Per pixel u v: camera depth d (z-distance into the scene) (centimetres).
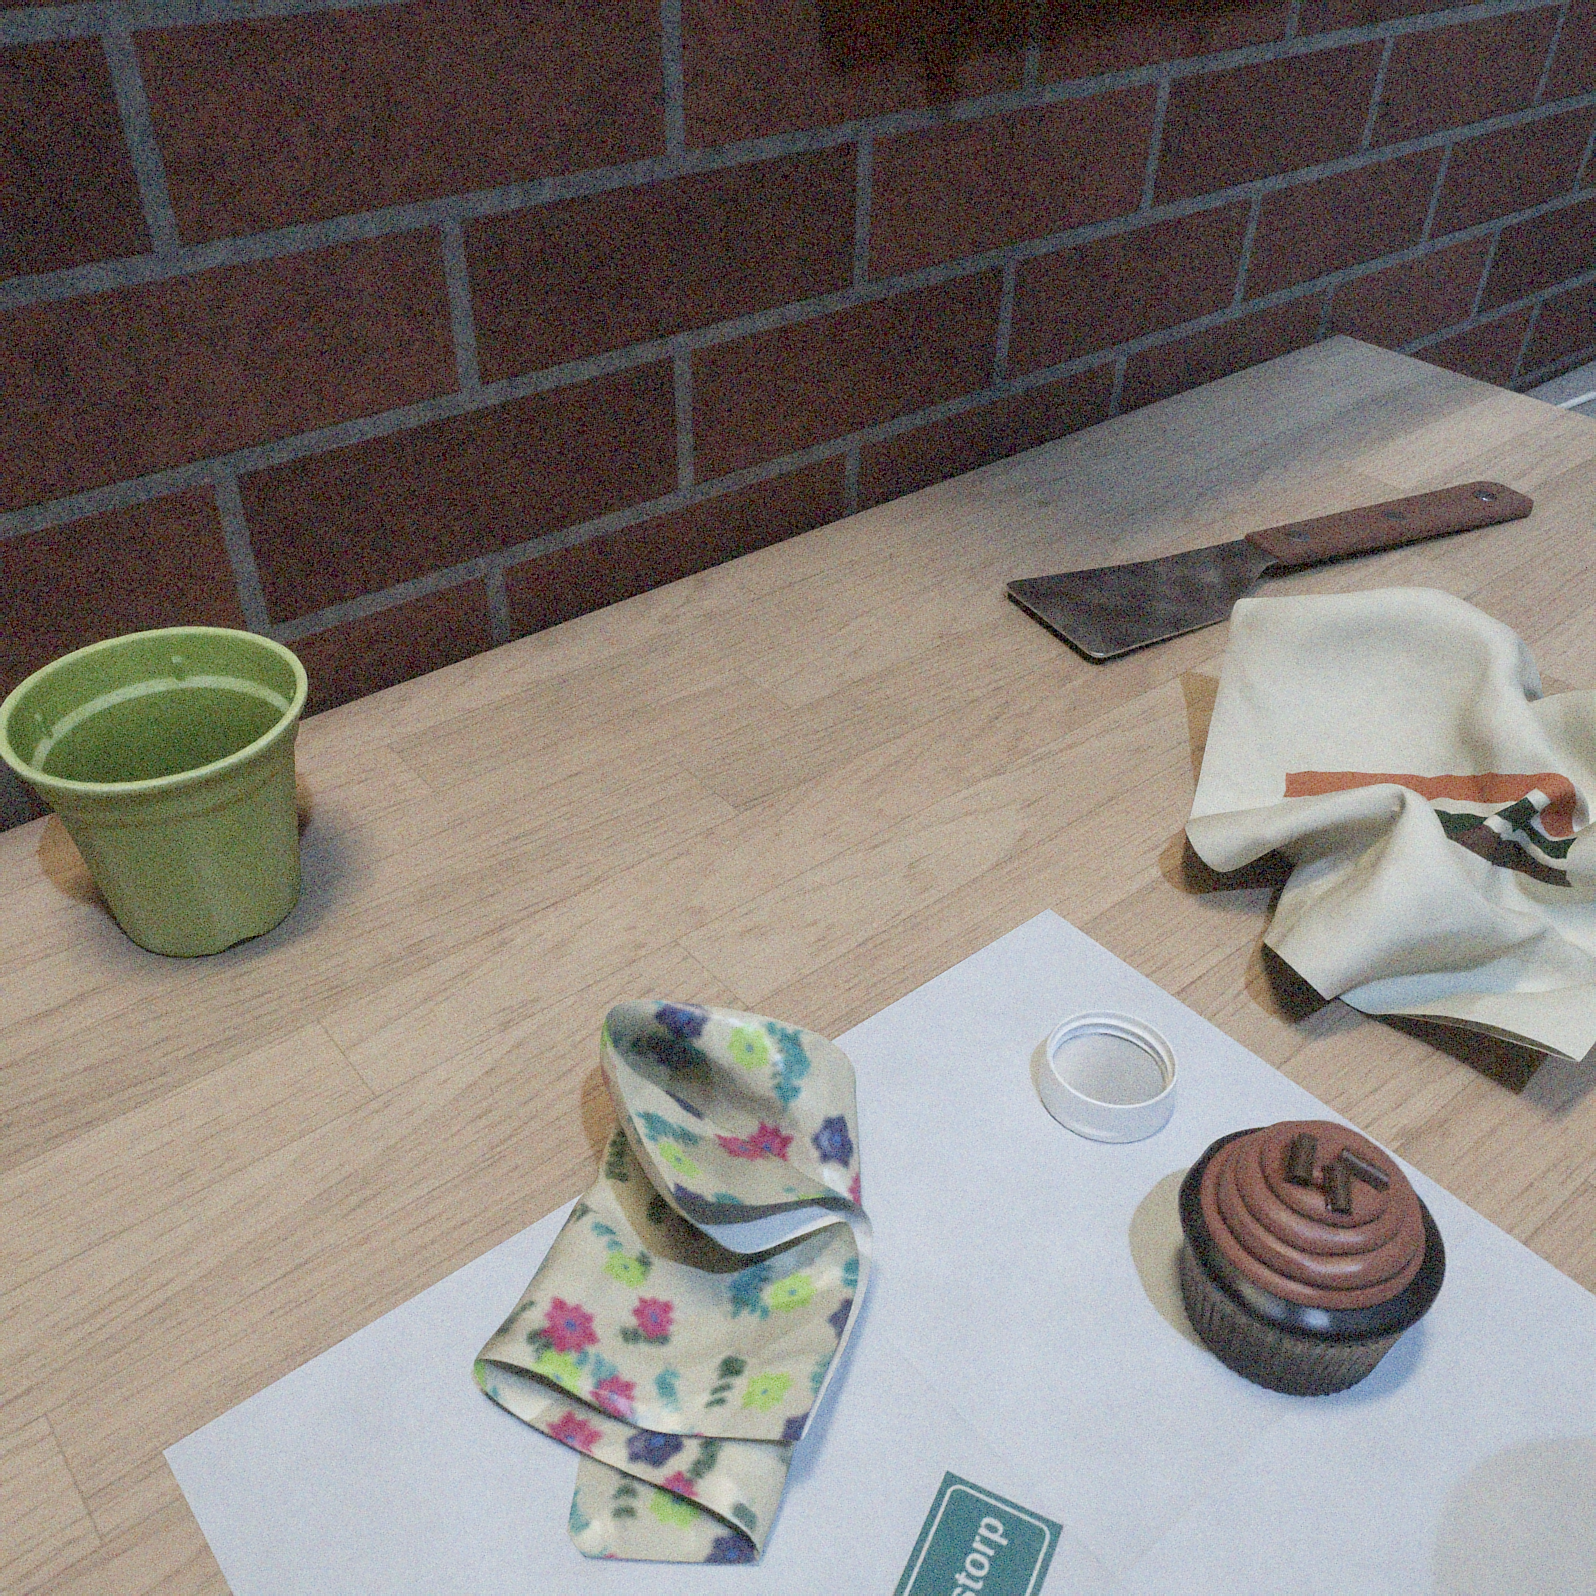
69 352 48.8
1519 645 54.5
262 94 48.8
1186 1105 45.5
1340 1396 37.9
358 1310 39.3
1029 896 53.2
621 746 60.1
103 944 50.3
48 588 52.1
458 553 62.7
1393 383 92.9
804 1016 48.2
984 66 68.5
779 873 53.9
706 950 50.6
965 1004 48.8
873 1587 33.9
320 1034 47.2
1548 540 76.2
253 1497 35.2
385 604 61.6
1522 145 104.2
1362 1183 36.0
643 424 65.8
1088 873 54.3
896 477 78.4
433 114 52.9
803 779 58.5
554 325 60.3
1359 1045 47.7
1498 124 100.7
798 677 64.5
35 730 47.7
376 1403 37.2
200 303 50.8
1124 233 80.8
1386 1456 36.6
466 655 65.6
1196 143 81.1
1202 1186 38.4
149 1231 41.1
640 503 67.9
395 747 59.7
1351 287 98.6
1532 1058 47.4
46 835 54.9
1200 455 83.7
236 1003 48.2
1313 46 83.6
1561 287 119.2
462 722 61.2
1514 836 52.1
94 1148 43.4
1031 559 73.5
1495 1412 37.6
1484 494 78.4
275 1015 47.8
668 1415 36.1
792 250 66.5
